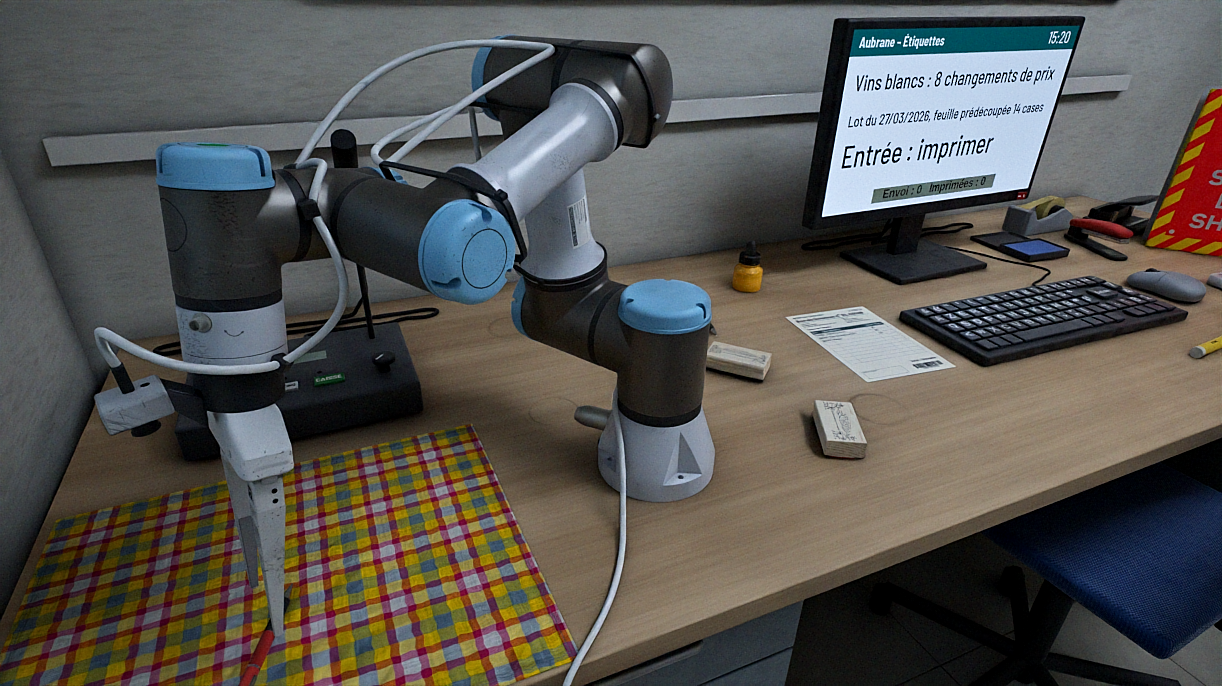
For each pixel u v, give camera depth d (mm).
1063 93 1511
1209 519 1037
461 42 514
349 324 1035
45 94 824
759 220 1351
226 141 907
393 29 942
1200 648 1382
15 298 794
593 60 507
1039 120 1237
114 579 586
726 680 734
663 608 564
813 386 883
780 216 1368
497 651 525
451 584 584
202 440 717
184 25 848
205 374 426
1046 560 963
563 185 611
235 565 601
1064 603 1150
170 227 394
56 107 834
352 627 544
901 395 865
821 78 1259
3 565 662
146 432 421
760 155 1282
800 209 1381
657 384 636
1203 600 899
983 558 1597
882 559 631
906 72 1066
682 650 614
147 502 674
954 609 1465
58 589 576
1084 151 1658
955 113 1147
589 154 491
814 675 1321
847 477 718
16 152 838
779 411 830
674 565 607
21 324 796
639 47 497
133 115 868
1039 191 1658
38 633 537
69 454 855
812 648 1375
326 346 867
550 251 650
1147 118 1699
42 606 560
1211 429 808
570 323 675
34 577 587
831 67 1029
